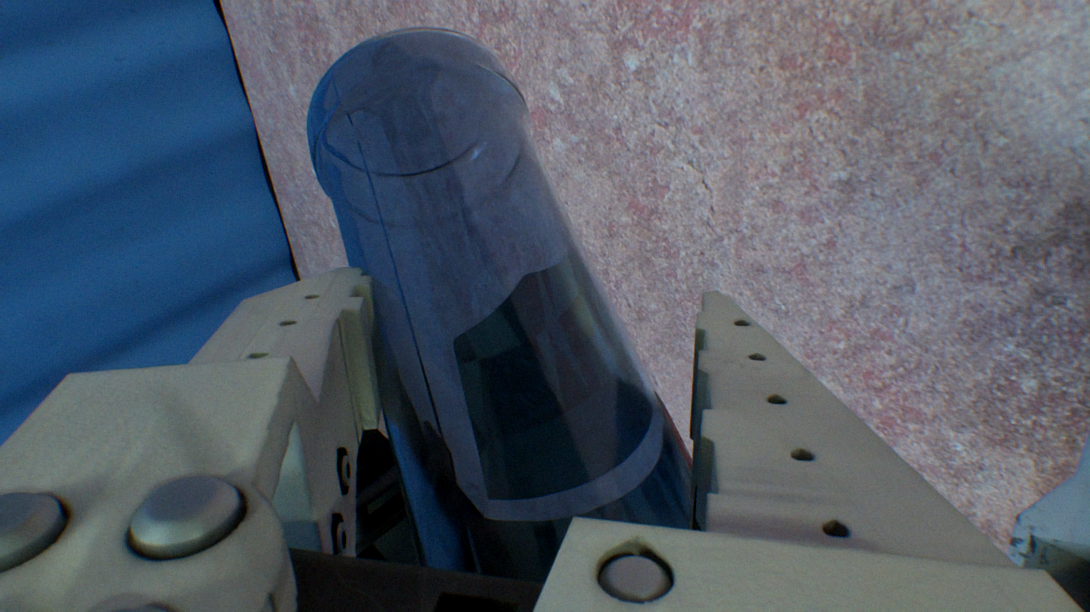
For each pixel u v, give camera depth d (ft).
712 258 1.258
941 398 1.065
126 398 0.179
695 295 1.333
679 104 1.147
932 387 1.067
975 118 0.848
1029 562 0.401
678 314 1.392
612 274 1.477
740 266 1.221
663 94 1.160
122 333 2.521
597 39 1.203
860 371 1.148
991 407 1.014
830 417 0.229
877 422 1.173
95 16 2.013
